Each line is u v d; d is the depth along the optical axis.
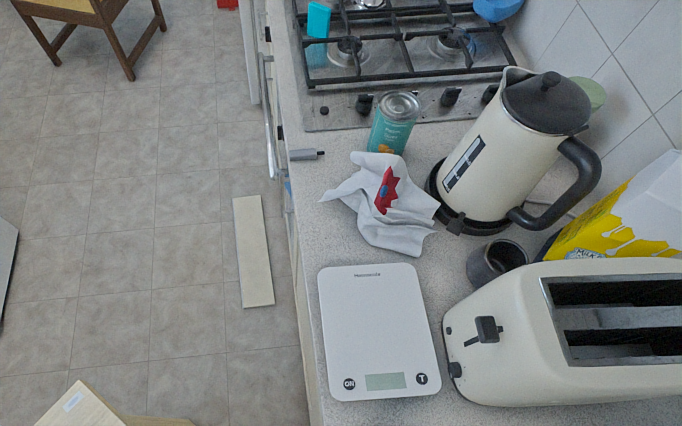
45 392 1.415
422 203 0.629
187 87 2.060
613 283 0.410
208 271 1.616
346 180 0.675
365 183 0.662
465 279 0.612
